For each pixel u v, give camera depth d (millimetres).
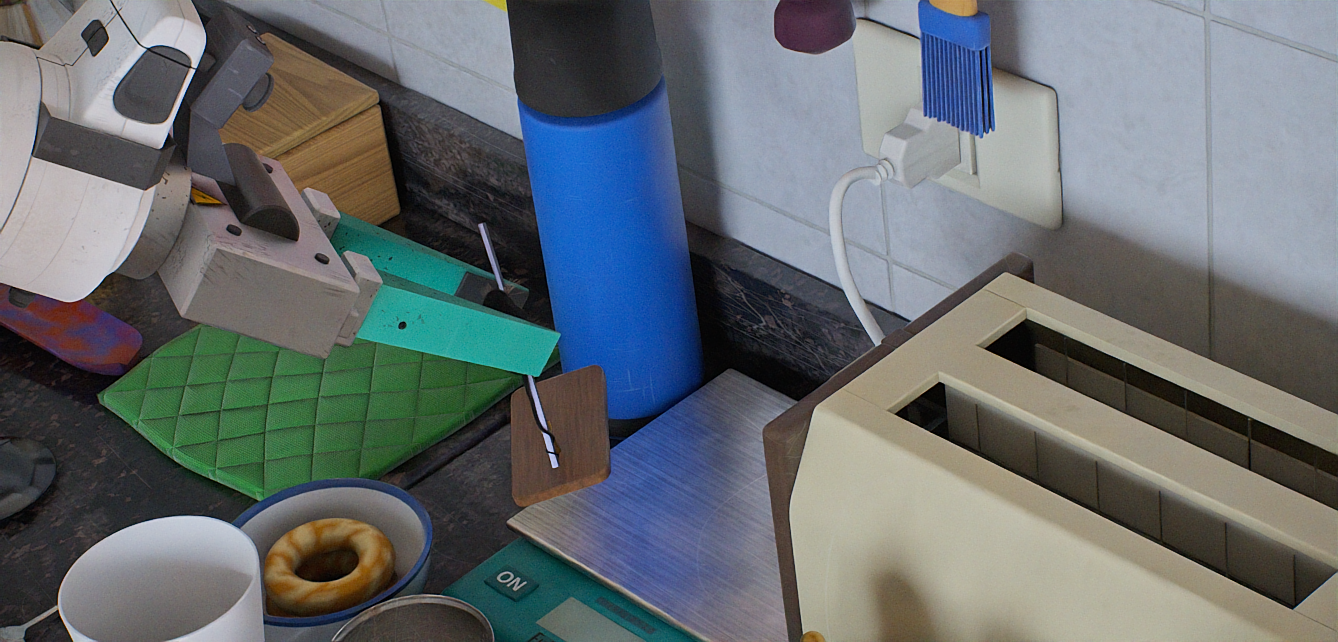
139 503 1580
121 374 1678
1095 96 1333
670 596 1420
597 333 1531
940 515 1209
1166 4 1275
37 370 1696
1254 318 1326
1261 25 1239
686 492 1484
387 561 1445
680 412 1539
